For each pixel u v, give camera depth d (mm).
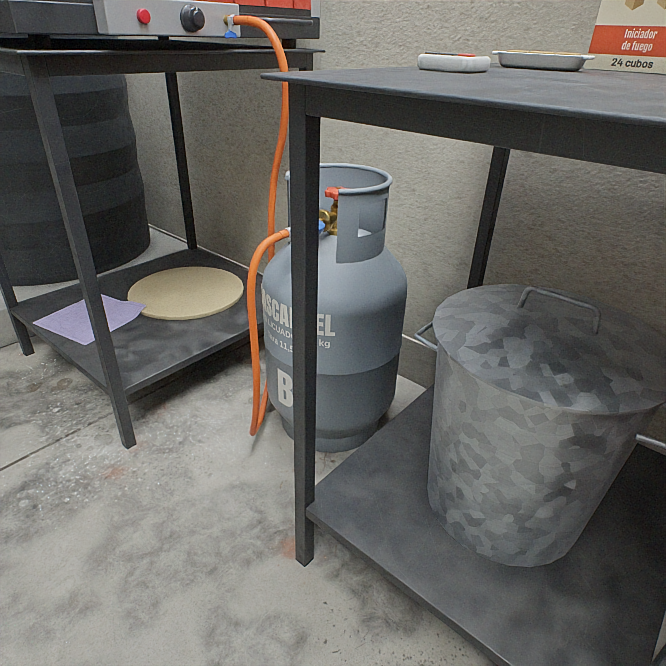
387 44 1072
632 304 948
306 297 616
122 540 939
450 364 652
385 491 857
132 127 1693
